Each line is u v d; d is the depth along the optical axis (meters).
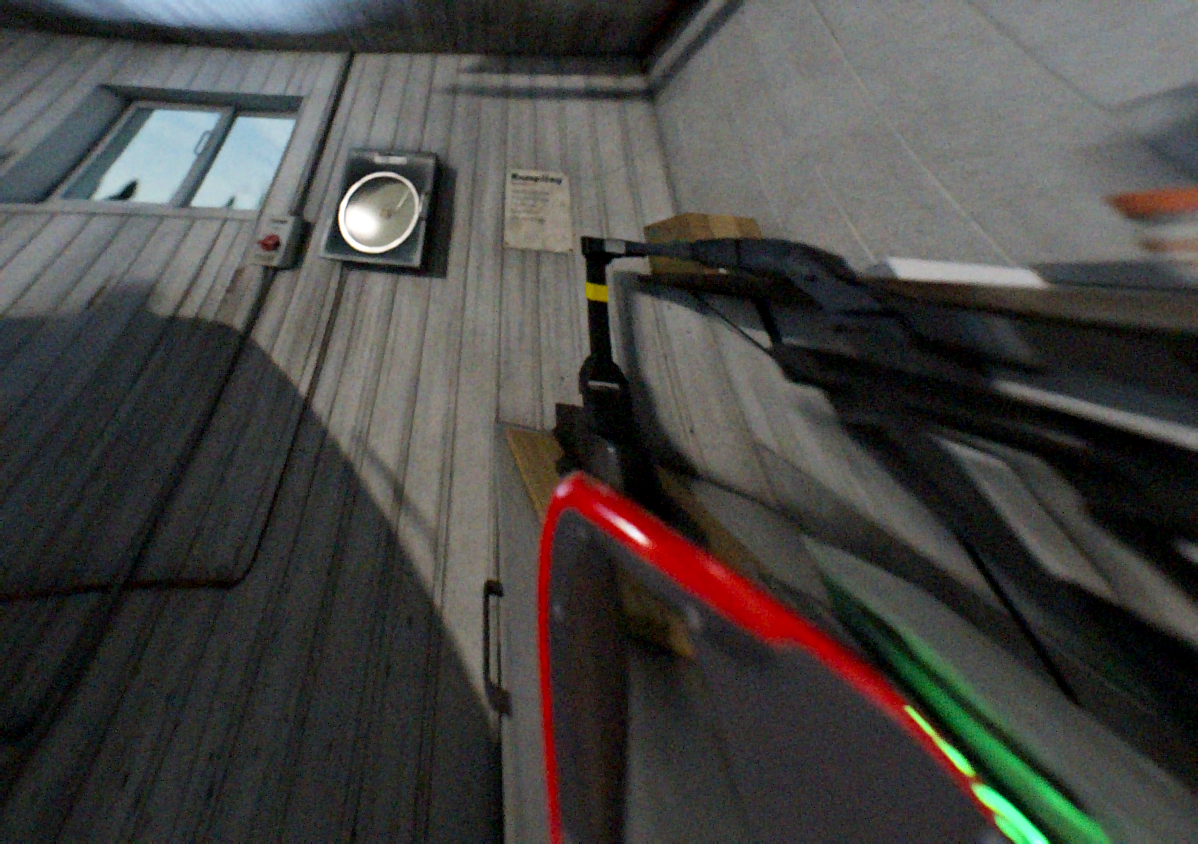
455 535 0.734
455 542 0.731
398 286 0.959
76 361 0.976
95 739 0.723
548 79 1.262
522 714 0.330
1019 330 0.249
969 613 0.519
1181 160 0.397
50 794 0.718
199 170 1.362
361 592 0.724
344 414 0.837
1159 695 0.242
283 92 1.365
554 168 1.085
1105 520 0.286
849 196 0.571
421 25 1.242
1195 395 0.235
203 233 1.106
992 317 0.253
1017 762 0.309
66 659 0.762
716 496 0.684
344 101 1.316
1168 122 0.402
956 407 0.291
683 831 0.311
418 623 0.703
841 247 0.580
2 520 0.861
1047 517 0.459
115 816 0.698
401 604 0.712
